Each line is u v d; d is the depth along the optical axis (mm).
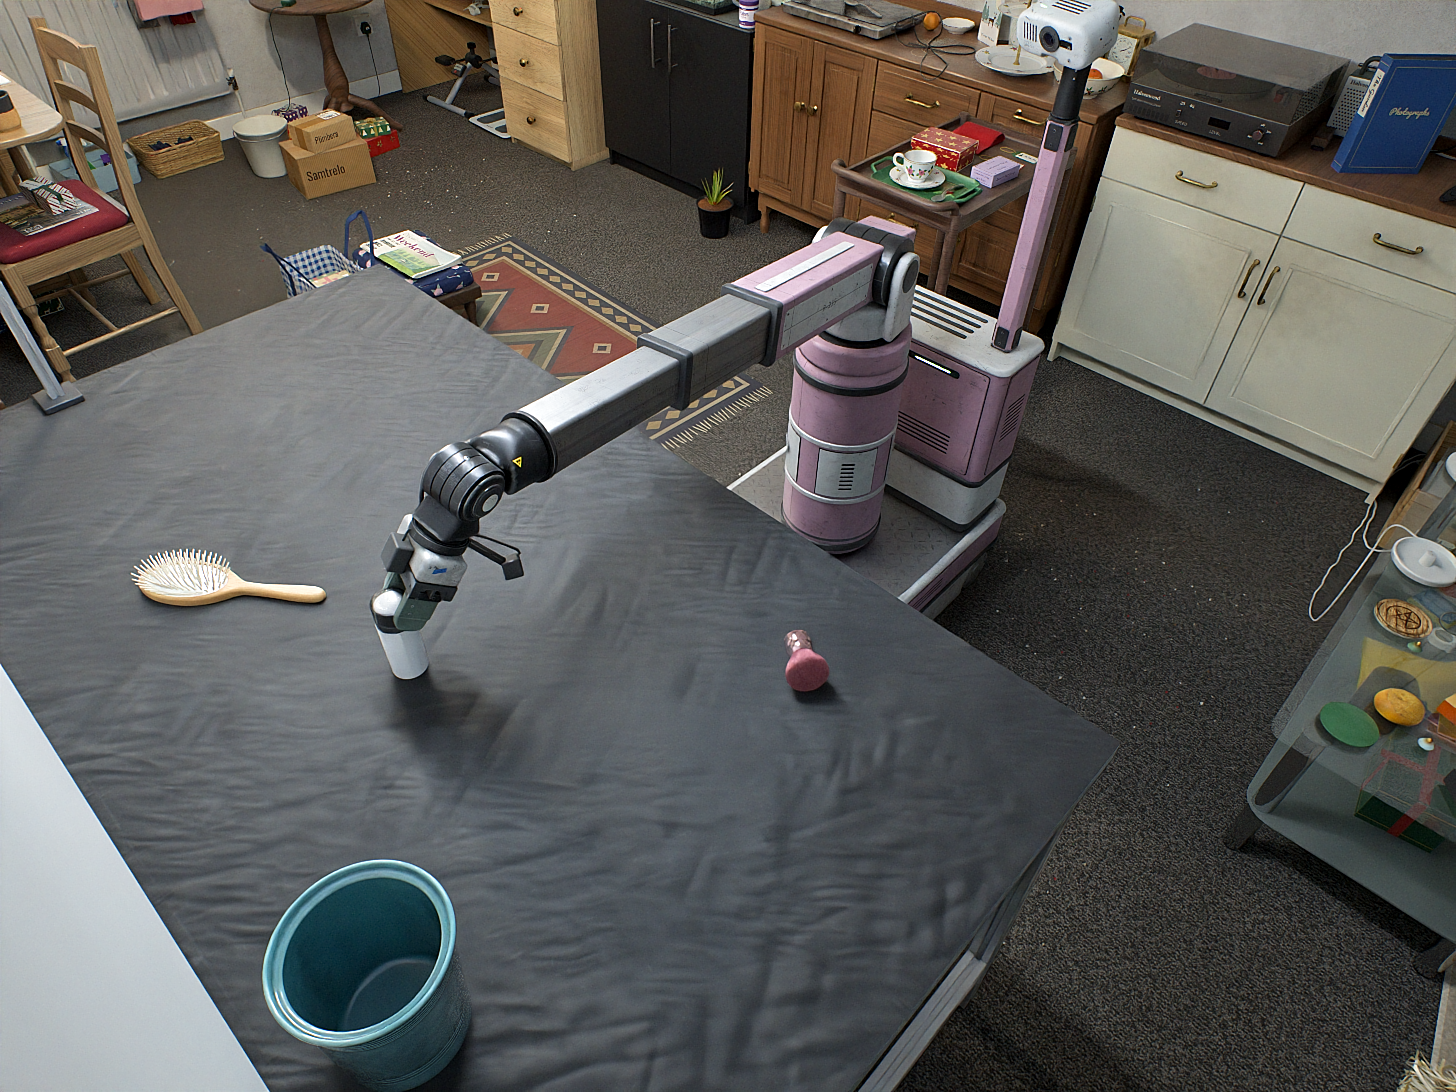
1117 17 1465
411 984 915
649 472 1479
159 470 1461
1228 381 2772
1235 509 2661
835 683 1194
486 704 1161
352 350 1705
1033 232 1757
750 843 1036
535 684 1184
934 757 1119
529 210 3900
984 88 2791
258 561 1327
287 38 4345
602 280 3504
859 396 1820
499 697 1169
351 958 890
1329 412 2619
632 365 1263
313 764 1097
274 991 762
